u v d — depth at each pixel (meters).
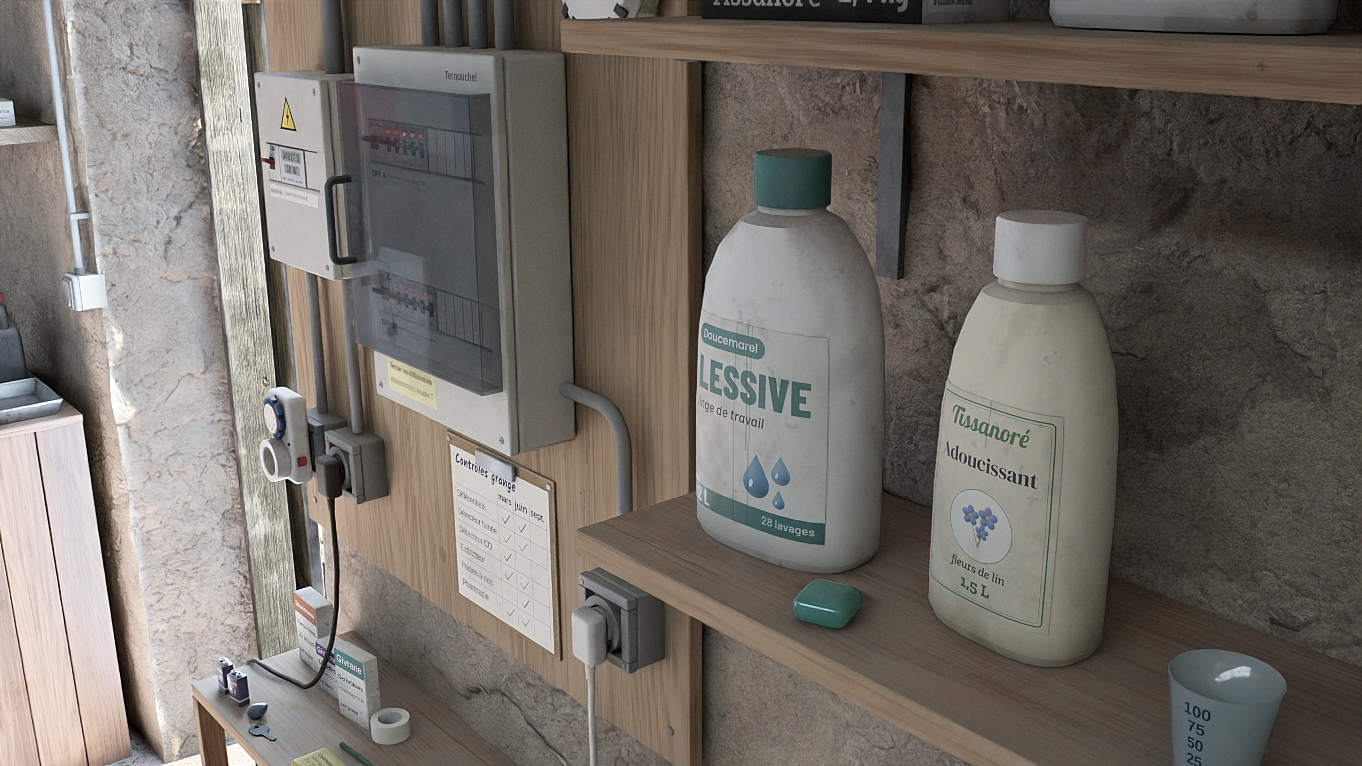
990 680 0.789
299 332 1.904
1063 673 0.796
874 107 1.019
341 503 1.904
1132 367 0.891
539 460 1.459
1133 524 0.916
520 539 1.517
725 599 0.896
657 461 1.290
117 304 2.787
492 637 1.624
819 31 0.723
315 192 1.577
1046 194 0.920
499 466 1.512
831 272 0.882
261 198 3.142
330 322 1.815
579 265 1.329
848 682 0.806
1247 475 0.843
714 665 1.334
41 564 2.878
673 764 1.370
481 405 1.364
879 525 0.950
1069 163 0.901
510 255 1.286
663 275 1.228
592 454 1.376
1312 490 0.810
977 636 0.828
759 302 0.907
